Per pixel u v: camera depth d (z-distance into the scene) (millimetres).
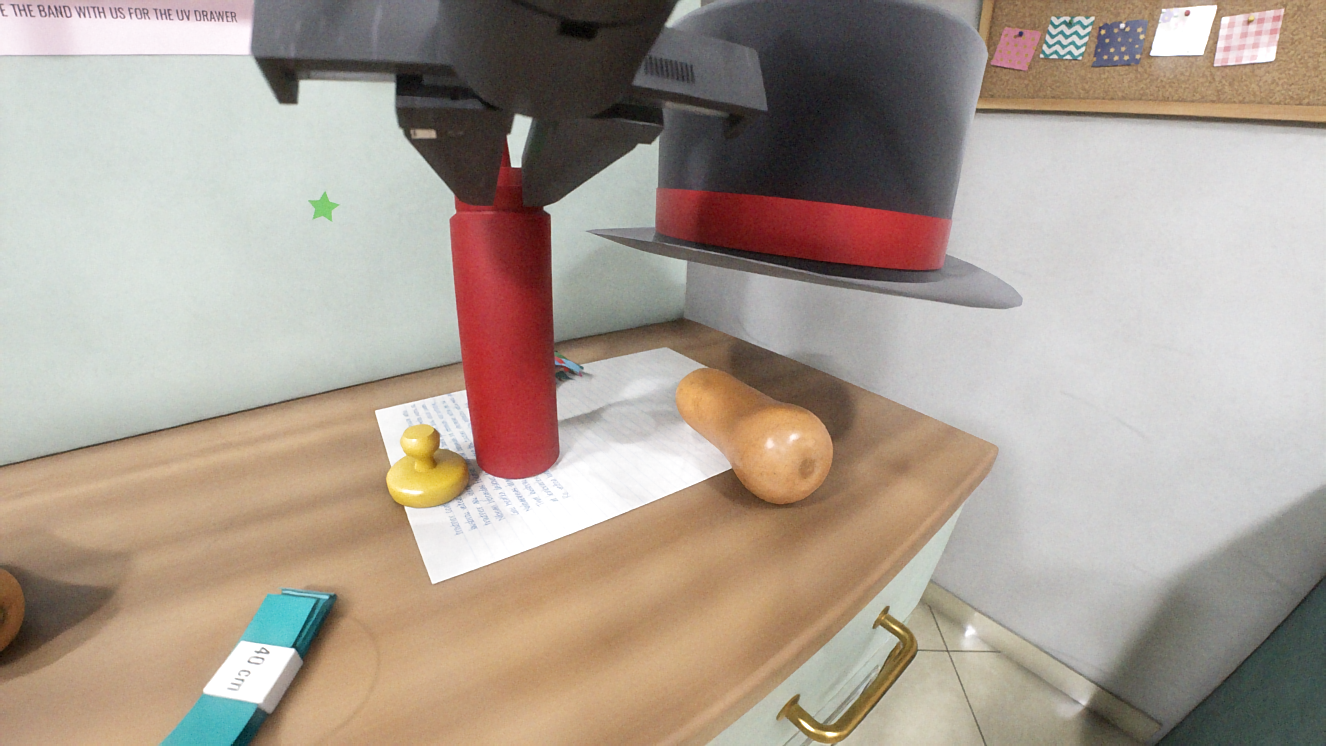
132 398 288
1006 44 740
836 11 170
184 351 302
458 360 455
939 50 174
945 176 210
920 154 197
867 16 168
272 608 168
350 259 359
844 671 320
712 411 298
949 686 951
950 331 1011
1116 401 753
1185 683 701
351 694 151
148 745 120
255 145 286
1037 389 875
